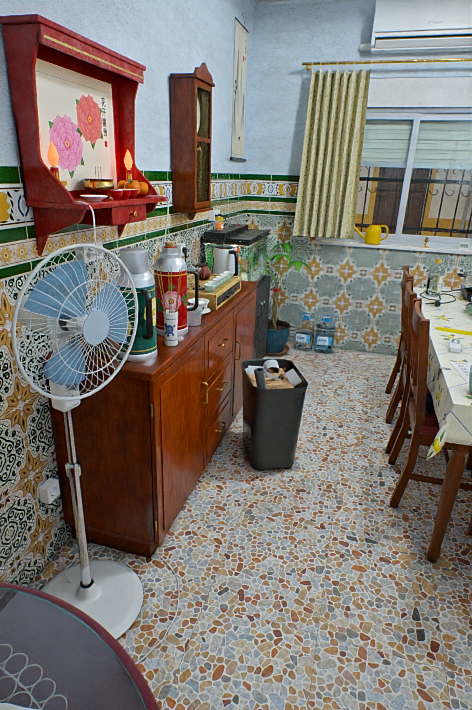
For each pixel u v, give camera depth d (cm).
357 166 358.5
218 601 170.3
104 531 187.1
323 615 166.3
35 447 167.5
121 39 186.8
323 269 403.2
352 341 418.5
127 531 183.3
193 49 255.1
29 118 135.4
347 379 360.7
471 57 324.2
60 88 152.4
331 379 359.7
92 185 164.7
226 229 313.4
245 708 136.5
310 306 418.0
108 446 170.4
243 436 264.7
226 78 312.8
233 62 322.1
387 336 408.1
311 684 143.6
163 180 239.0
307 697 140.0
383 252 384.6
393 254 383.0
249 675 145.5
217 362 226.0
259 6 348.8
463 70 328.0
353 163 356.8
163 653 151.3
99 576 173.2
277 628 160.9
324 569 185.7
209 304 224.8
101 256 185.2
